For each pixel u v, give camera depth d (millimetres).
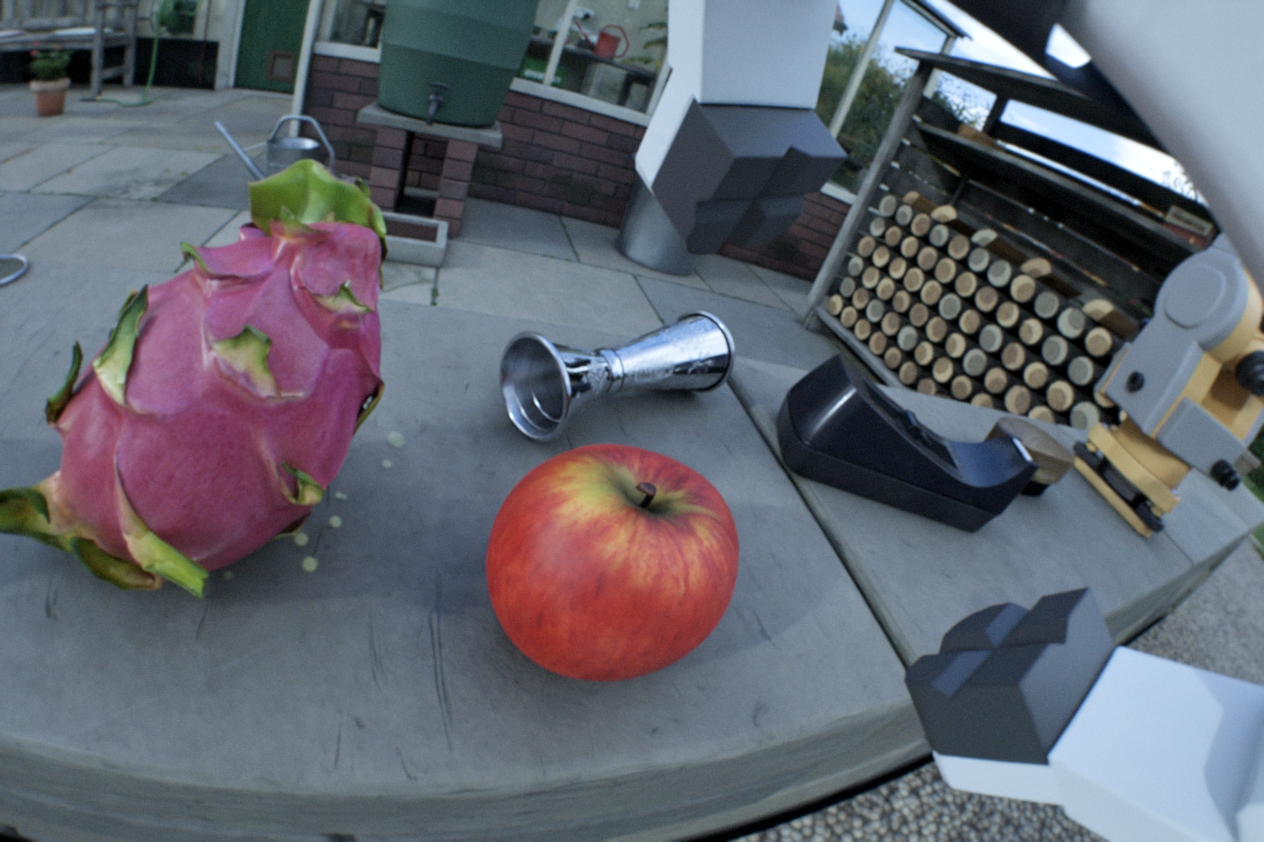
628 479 142
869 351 2043
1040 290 1402
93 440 85
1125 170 1405
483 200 2356
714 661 166
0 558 91
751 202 62
